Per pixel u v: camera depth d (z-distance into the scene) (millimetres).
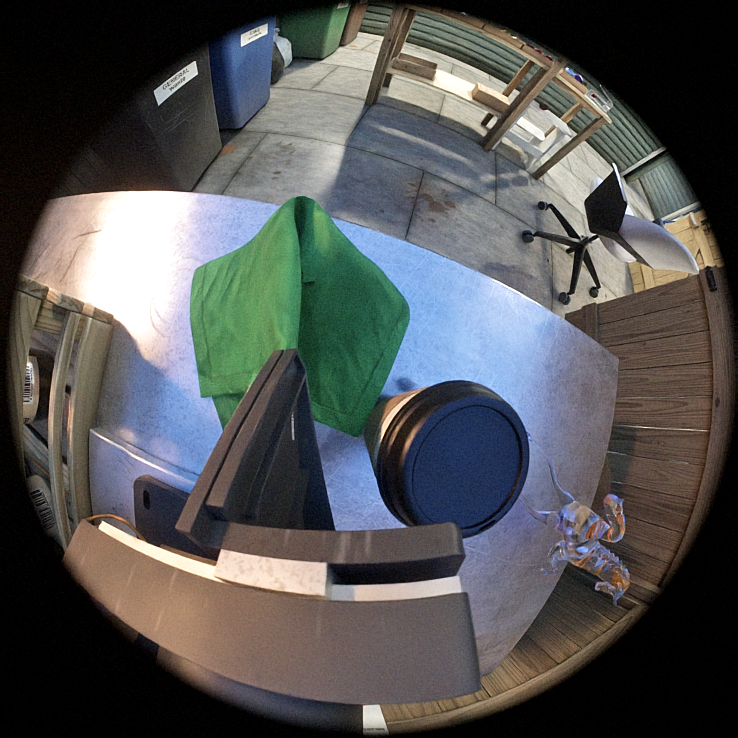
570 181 1497
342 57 1163
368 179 1091
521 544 214
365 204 1076
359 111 1124
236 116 844
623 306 808
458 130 1261
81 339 116
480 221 1199
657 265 723
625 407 740
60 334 92
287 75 1052
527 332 226
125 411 151
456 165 1212
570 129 1766
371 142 1115
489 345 216
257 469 65
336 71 1131
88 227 141
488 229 1205
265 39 486
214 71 493
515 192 1292
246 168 973
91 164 492
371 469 189
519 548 213
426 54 1383
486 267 1178
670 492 418
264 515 63
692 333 444
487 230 1203
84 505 113
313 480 95
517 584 212
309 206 136
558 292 1284
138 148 464
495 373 215
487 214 1216
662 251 572
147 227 161
